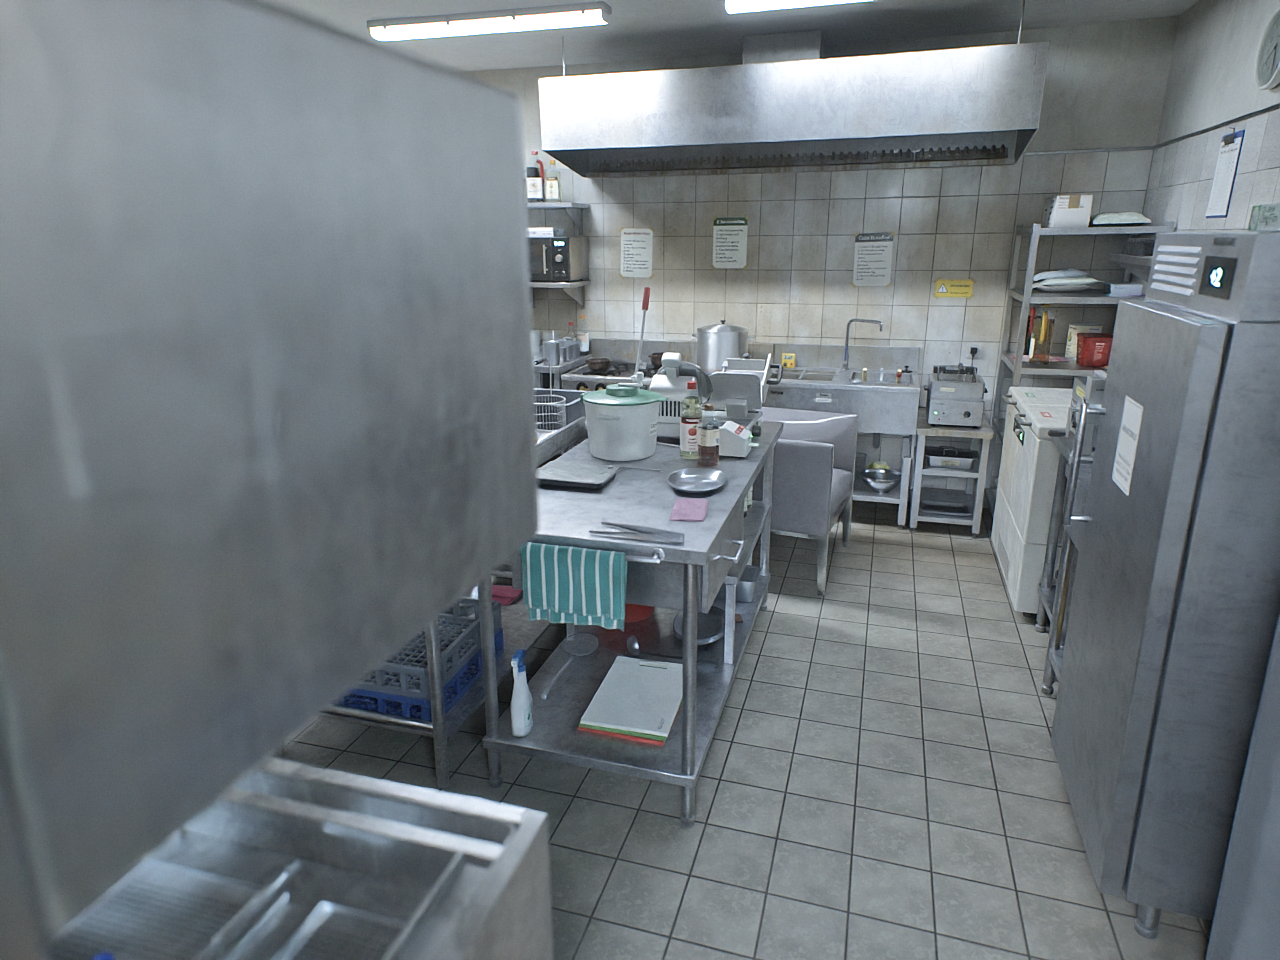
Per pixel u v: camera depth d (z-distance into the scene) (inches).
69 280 16.31
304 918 44.39
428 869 45.90
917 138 178.18
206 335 19.56
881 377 175.54
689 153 192.83
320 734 108.22
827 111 155.99
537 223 209.29
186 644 19.72
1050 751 104.16
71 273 16.34
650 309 206.60
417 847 42.19
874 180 183.66
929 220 182.57
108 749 17.98
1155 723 70.52
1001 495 161.88
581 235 206.73
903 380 188.23
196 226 19.07
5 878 16.14
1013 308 182.39
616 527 86.63
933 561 163.68
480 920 37.29
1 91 14.94
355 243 24.60
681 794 90.17
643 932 77.46
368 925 43.77
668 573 85.32
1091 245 174.94
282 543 22.56
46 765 16.68
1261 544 64.32
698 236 198.25
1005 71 146.11
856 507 196.05
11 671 15.85
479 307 32.25
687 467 108.87
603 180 201.40
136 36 17.36
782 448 143.56
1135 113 166.98
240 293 20.46
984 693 117.00
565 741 94.93
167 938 43.30
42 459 16.06
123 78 17.14
